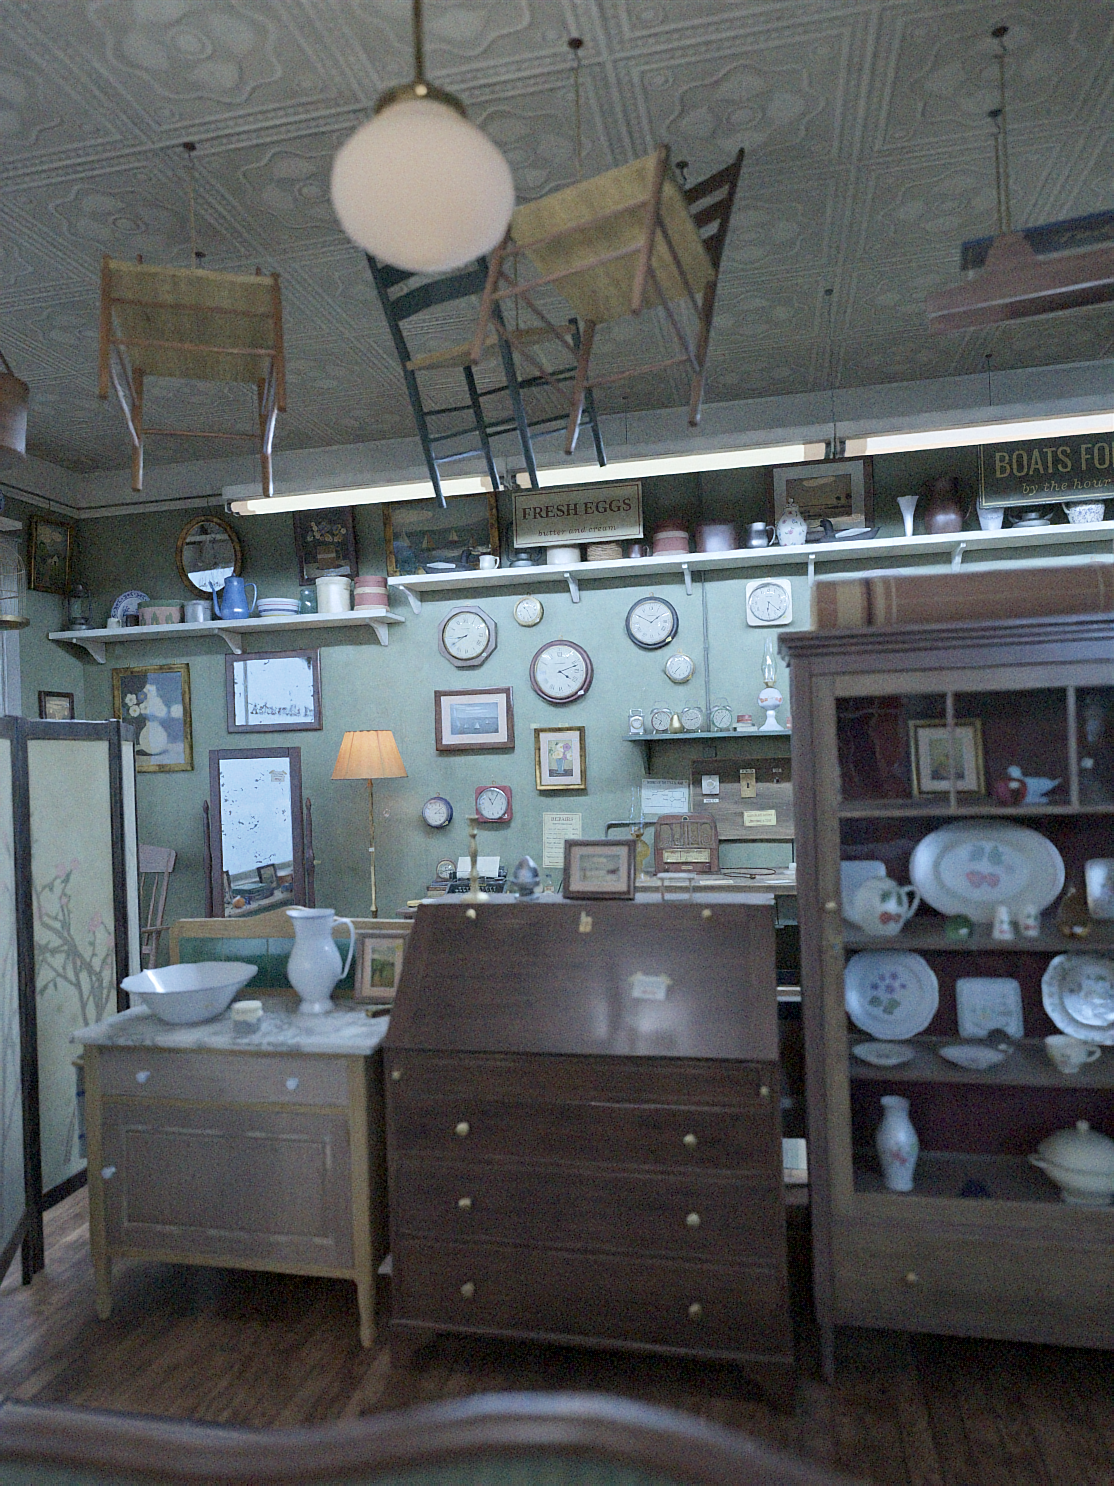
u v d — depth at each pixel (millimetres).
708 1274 2152
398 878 5152
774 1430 2067
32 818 2867
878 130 2612
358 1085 2400
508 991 2341
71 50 2217
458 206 1551
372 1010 2614
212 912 5038
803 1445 2020
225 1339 2462
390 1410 2173
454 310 3584
